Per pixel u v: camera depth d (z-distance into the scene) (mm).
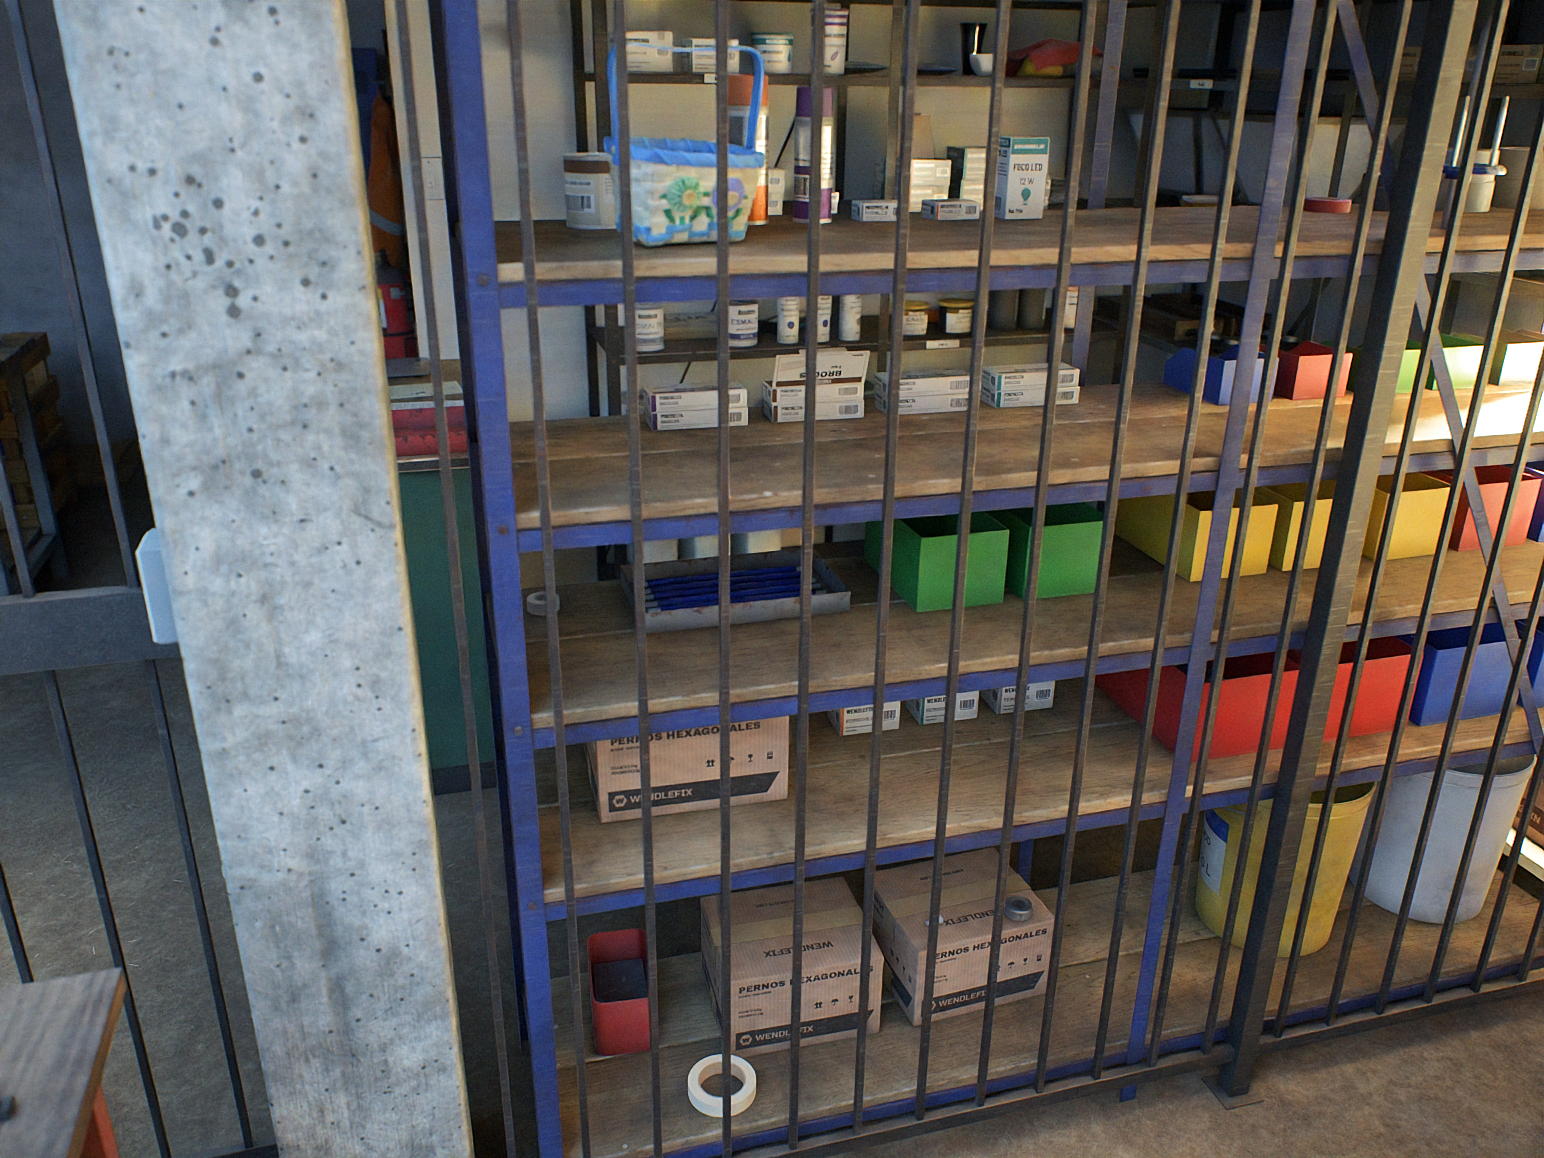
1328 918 2383
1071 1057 2155
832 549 4408
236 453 1309
